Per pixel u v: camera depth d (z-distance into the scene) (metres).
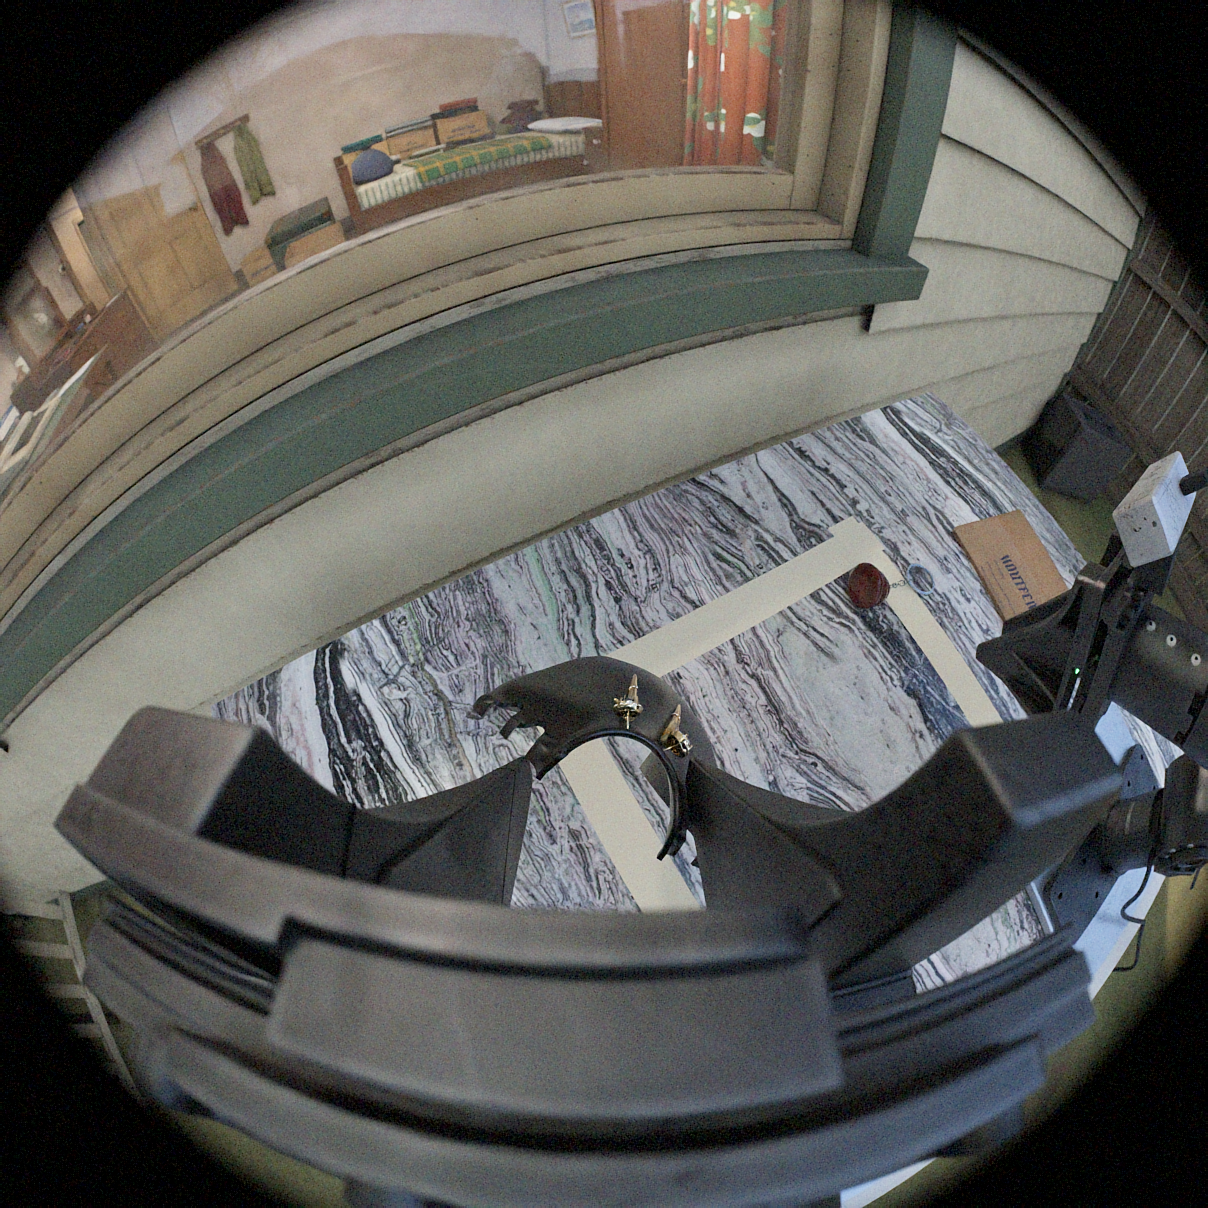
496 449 0.431
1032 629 0.191
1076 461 1.134
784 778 0.287
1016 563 0.350
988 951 0.208
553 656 0.334
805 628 0.335
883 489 0.396
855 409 0.667
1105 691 0.143
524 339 0.302
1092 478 1.161
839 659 0.323
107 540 0.239
